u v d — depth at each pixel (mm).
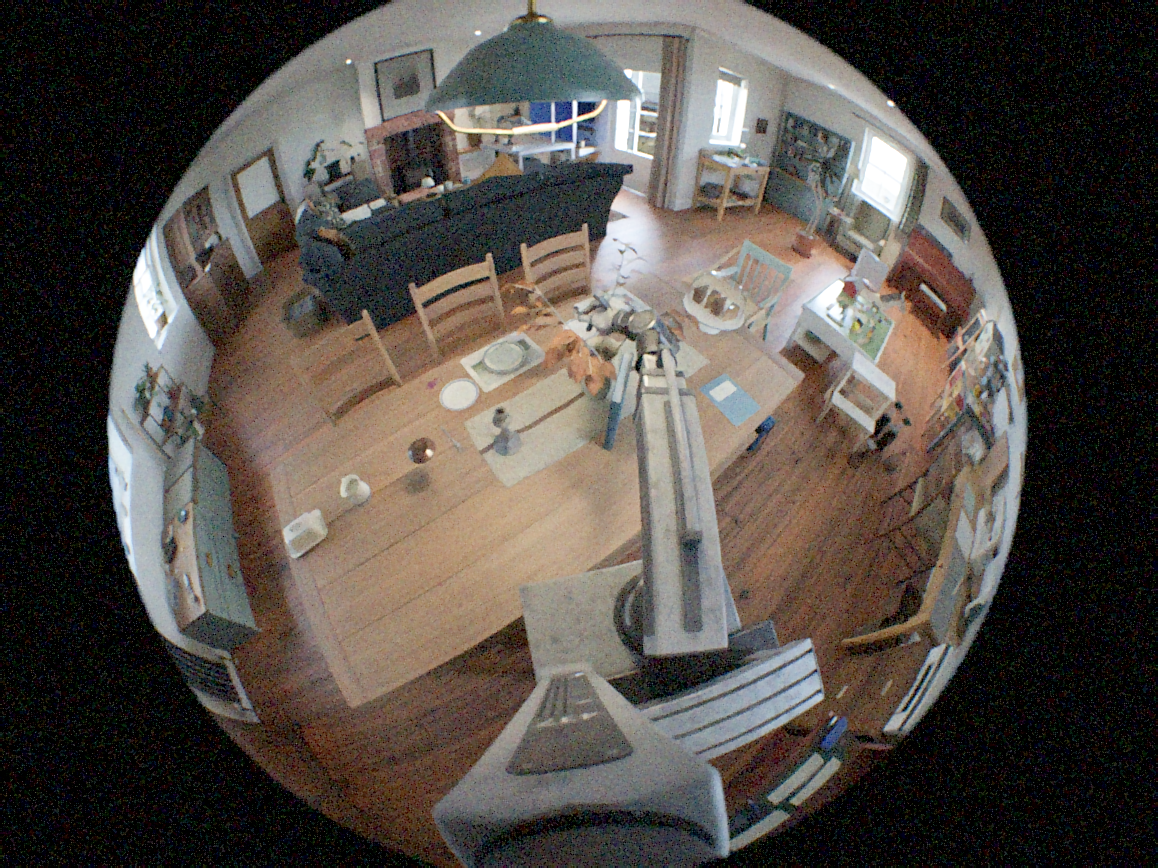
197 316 2345
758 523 1756
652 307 1577
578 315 872
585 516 1023
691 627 369
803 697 305
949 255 2309
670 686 439
